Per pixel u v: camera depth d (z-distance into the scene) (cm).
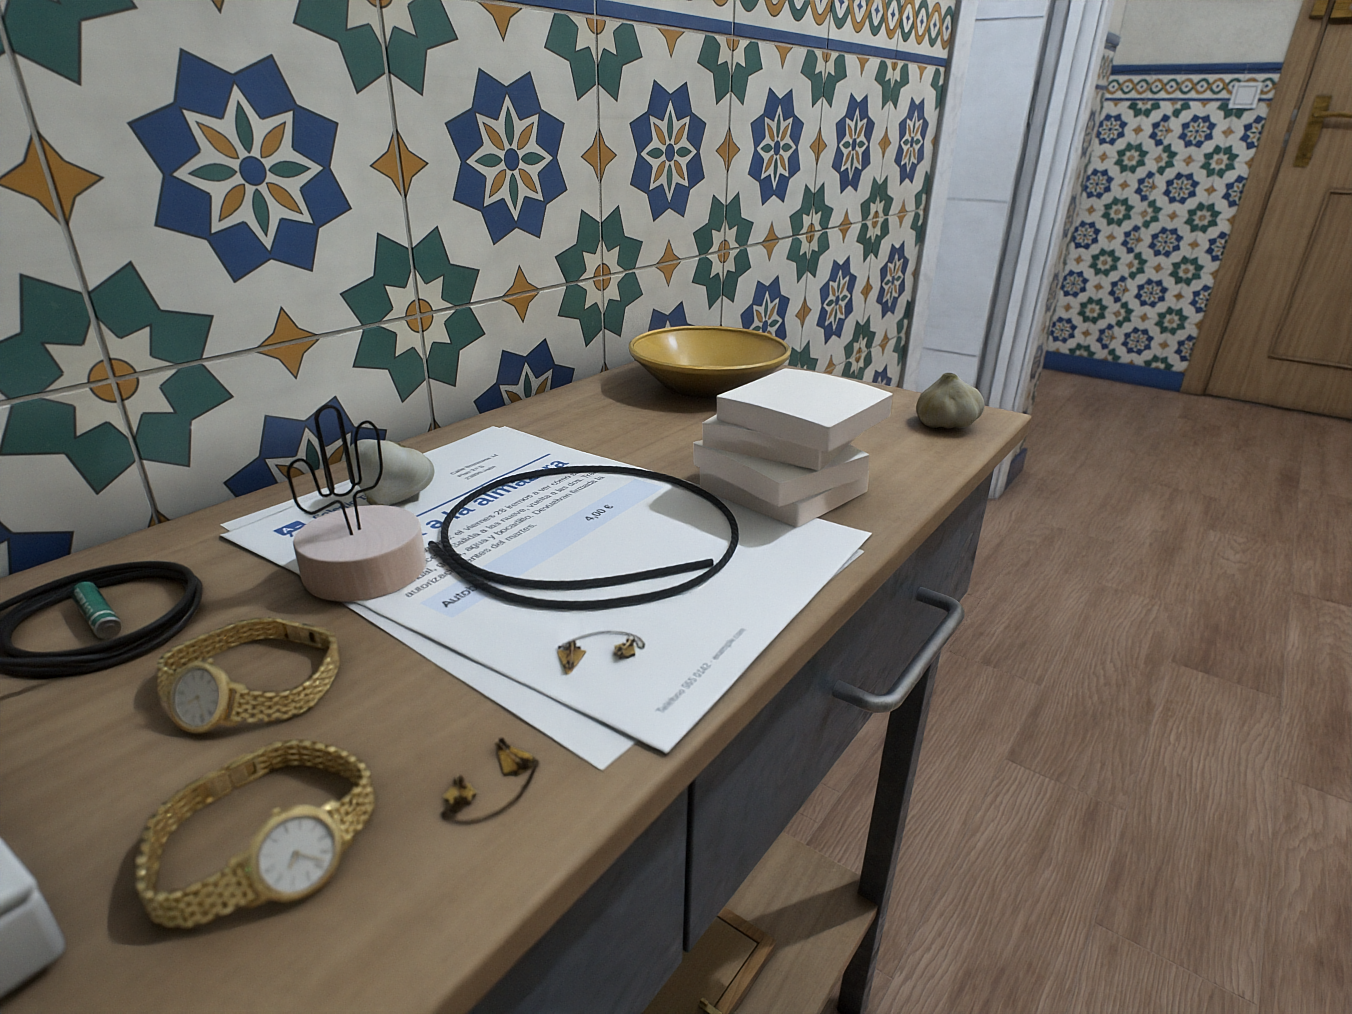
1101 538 214.8
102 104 39.0
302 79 46.1
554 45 59.9
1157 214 315.3
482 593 38.8
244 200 45.4
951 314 219.1
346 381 53.9
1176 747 143.5
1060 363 355.3
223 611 37.4
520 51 57.6
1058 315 349.7
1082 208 329.8
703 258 83.2
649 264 76.3
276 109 45.4
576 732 30.3
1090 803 131.5
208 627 36.2
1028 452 269.4
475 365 62.5
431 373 59.4
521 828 26.3
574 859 25.3
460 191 56.9
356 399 54.9
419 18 50.8
